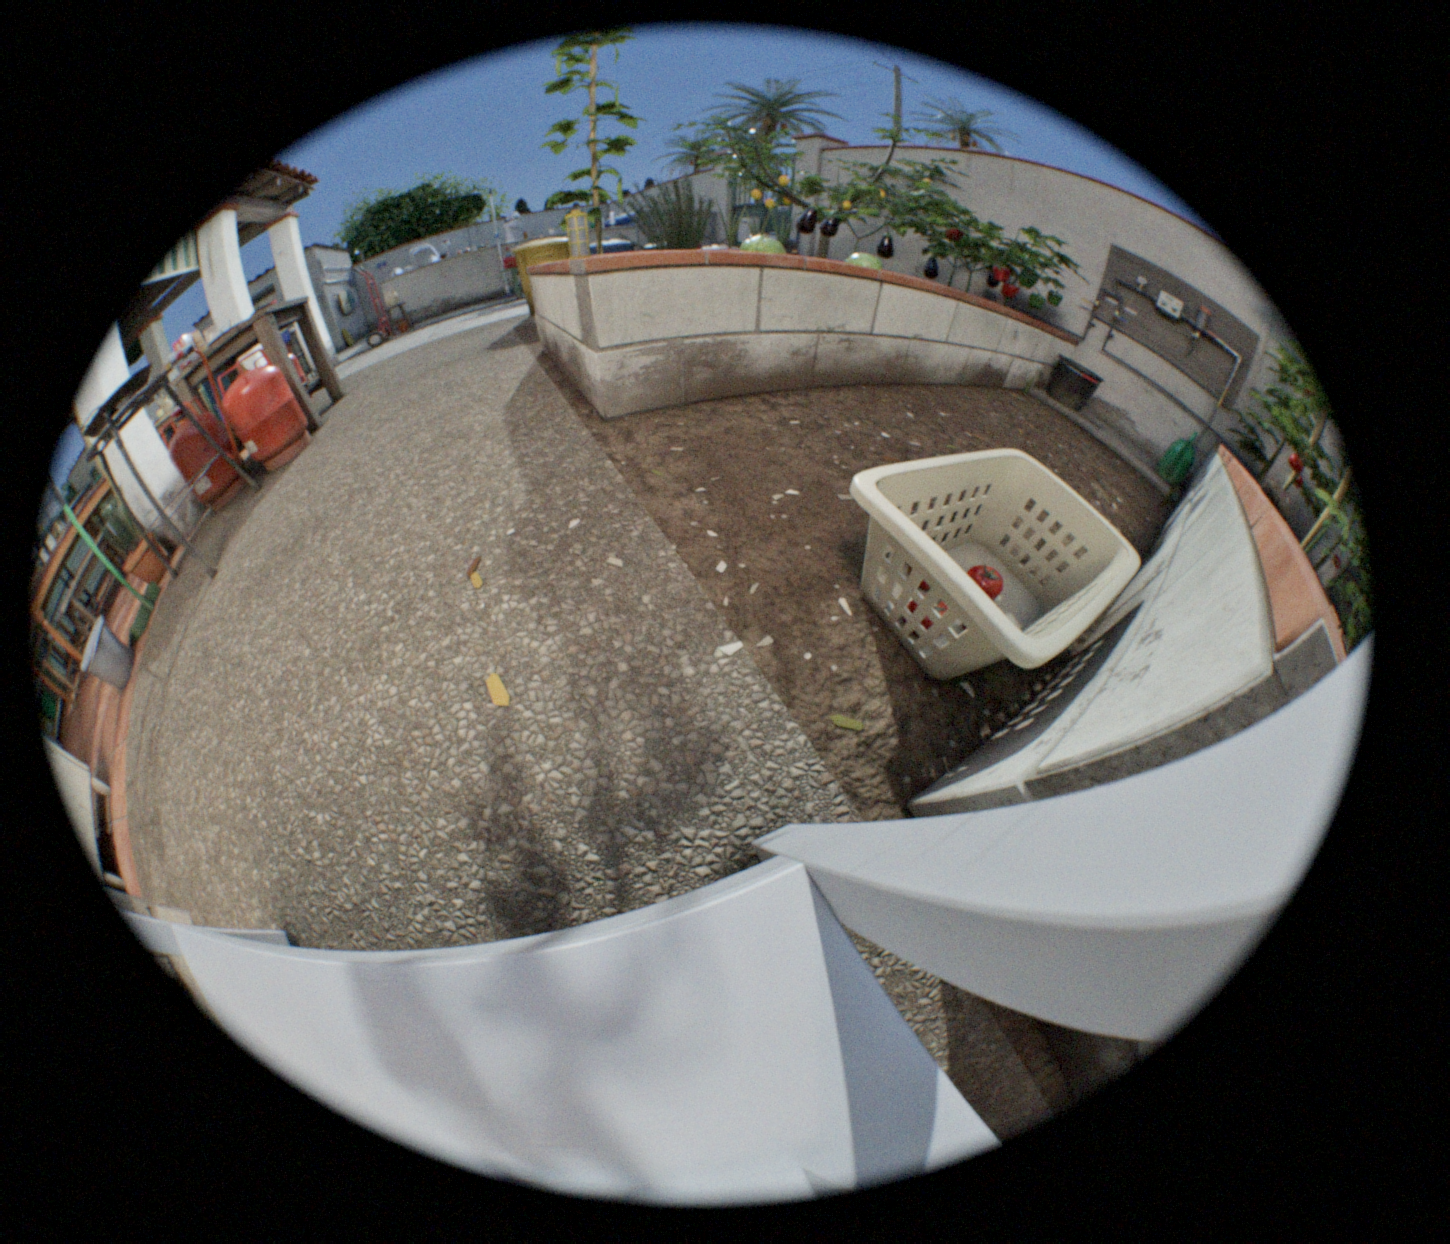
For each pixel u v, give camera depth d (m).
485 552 0.599
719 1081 0.079
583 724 0.436
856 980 0.119
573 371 0.945
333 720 0.412
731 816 0.377
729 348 0.803
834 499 0.680
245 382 0.583
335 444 0.962
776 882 0.157
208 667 0.433
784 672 0.478
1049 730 0.259
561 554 0.593
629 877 0.335
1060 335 1.059
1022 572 0.558
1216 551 0.176
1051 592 0.513
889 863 0.101
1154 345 0.702
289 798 0.329
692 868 0.343
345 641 0.492
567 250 1.607
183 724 0.342
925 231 0.869
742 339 0.791
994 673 0.471
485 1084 0.057
